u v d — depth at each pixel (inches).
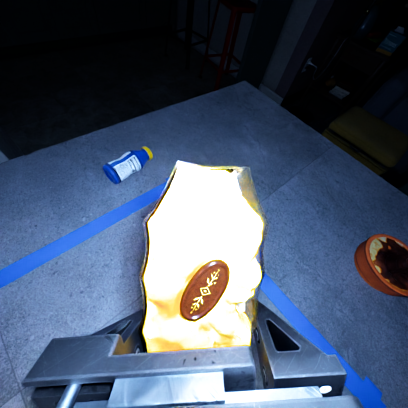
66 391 2.89
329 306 14.39
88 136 19.40
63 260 13.34
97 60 77.77
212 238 3.81
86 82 69.46
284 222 17.60
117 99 67.16
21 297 11.95
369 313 14.56
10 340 10.88
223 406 2.44
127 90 70.61
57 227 14.42
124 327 4.40
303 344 3.94
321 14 56.43
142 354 3.10
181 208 3.60
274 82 75.84
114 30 82.30
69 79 68.90
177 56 89.25
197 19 86.97
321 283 15.20
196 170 3.62
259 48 64.73
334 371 3.47
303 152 23.07
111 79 72.61
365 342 13.51
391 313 14.81
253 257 4.03
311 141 24.41
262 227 4.14
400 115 53.81
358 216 19.26
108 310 12.26
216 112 24.58
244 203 3.80
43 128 55.66
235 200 3.80
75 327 11.59
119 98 67.60
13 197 15.09
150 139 20.45
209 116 23.95
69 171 17.02
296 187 20.02
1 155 28.47
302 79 75.25
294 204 18.84
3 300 11.74
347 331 13.70
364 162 49.41
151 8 85.45
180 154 19.99
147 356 3.06
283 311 13.74
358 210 19.66
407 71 55.79
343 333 13.59
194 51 94.34
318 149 23.79
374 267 14.56
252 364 2.84
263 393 2.76
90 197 16.05
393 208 20.53
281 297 14.20
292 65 68.38
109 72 74.74
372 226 18.87
